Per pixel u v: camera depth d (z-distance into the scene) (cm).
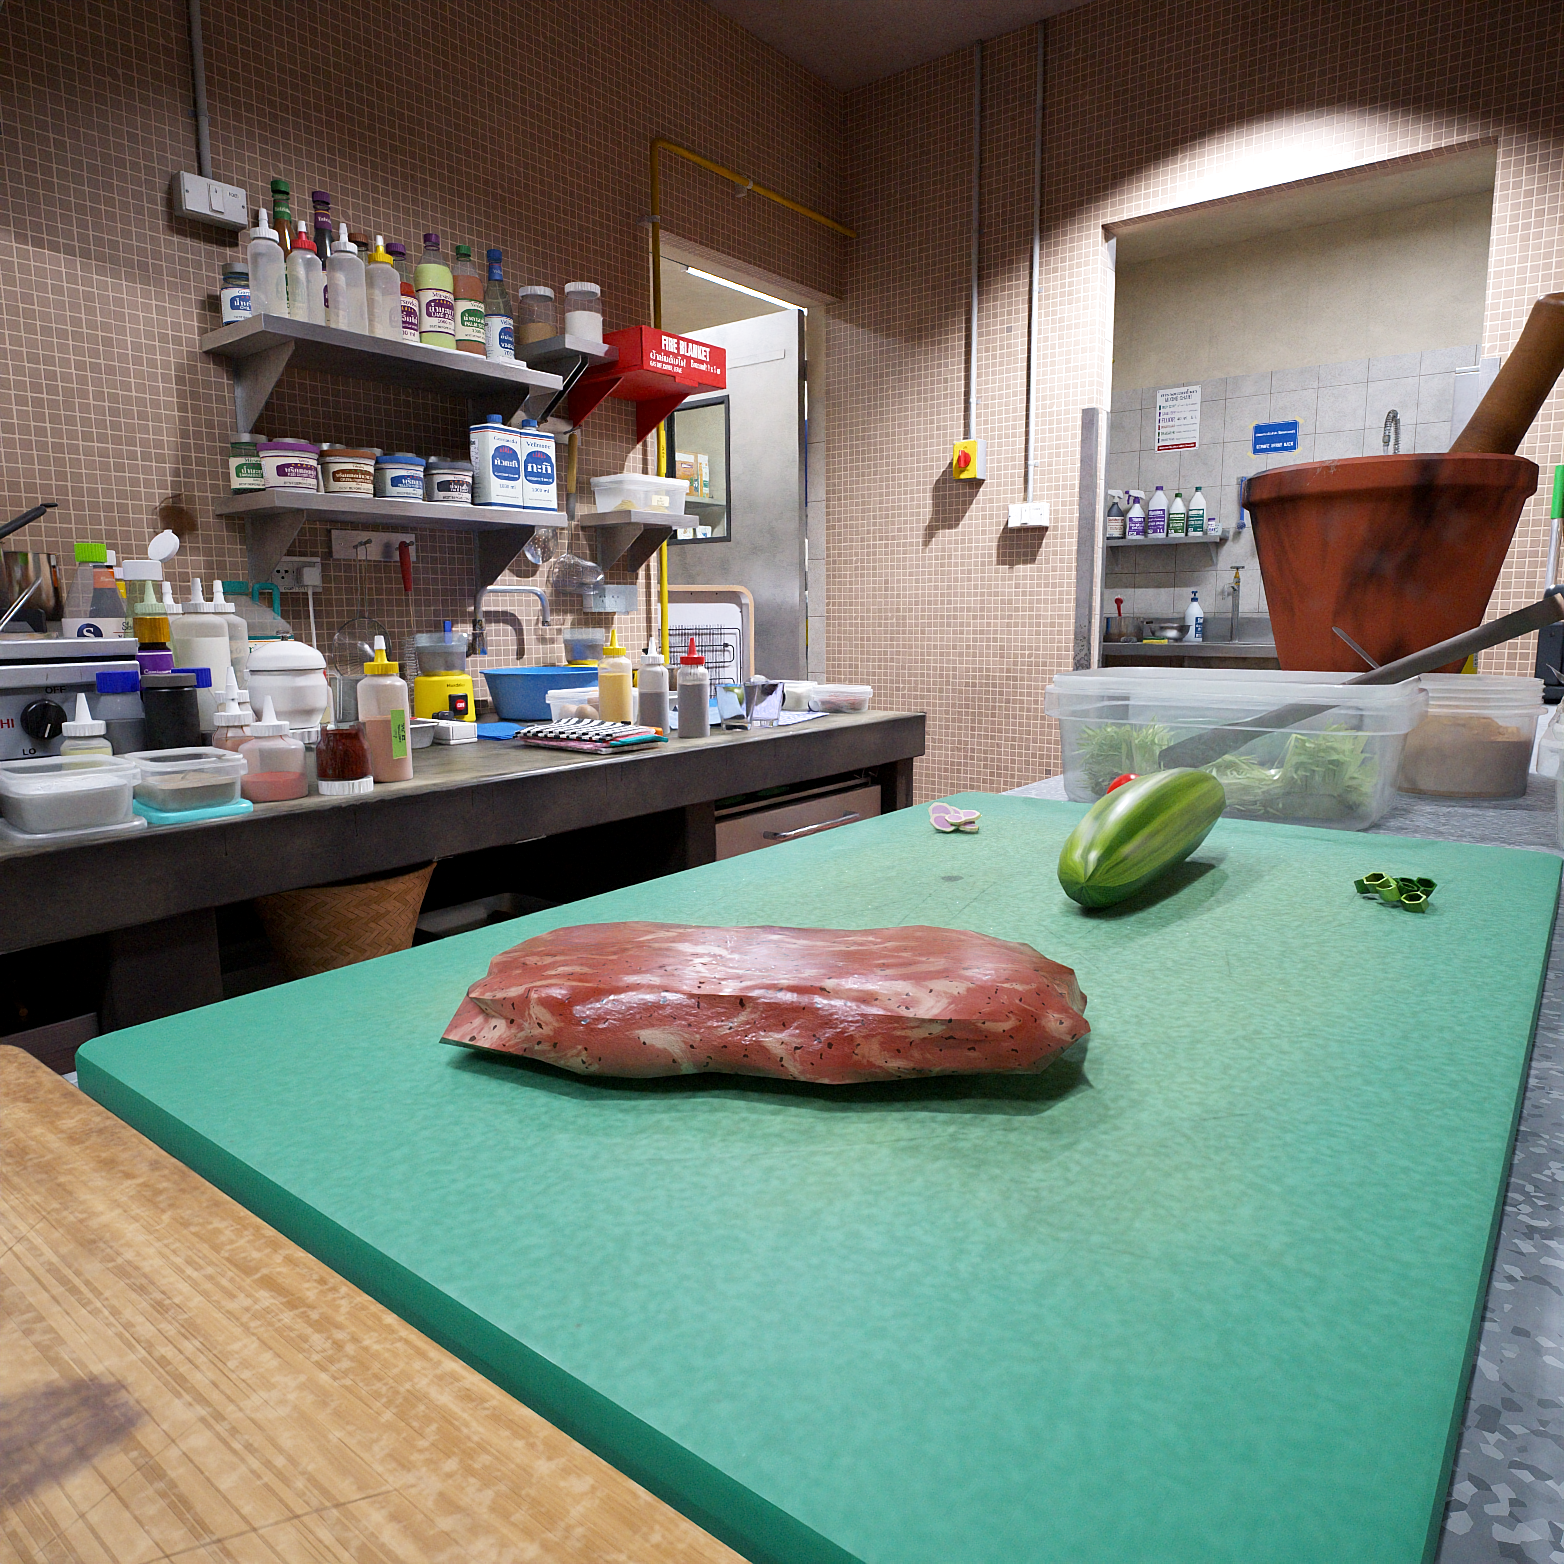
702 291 559.4
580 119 263.2
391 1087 22.6
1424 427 452.0
